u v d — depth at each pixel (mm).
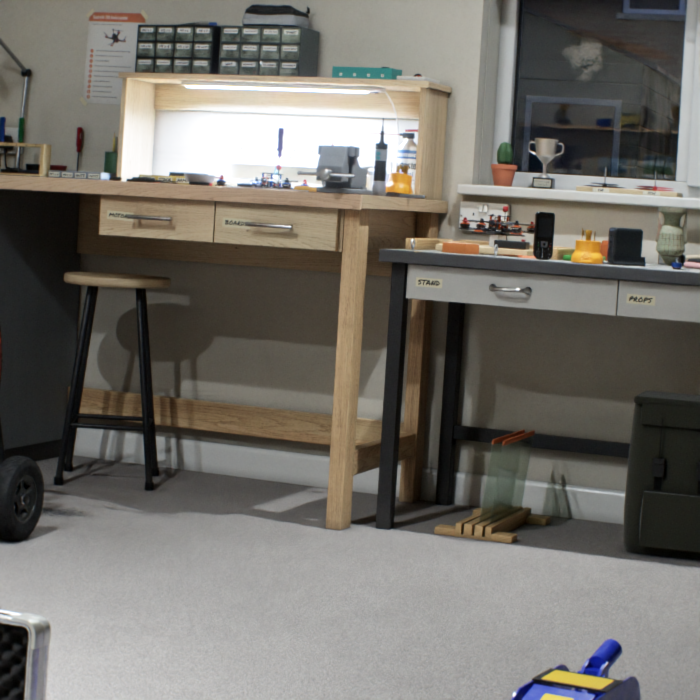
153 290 5663
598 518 5143
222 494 5219
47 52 5768
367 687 3212
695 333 5024
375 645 3529
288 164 5436
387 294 5367
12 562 4075
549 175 5340
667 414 4594
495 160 5401
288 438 5447
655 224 5051
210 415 5542
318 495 5311
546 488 5197
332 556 4403
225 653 3390
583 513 5159
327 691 3169
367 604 3892
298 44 5264
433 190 5208
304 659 3384
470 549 4603
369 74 5184
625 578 4337
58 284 5621
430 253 4674
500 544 4697
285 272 5488
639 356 5088
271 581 4067
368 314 5393
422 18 5280
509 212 5205
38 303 5520
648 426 4626
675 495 4591
